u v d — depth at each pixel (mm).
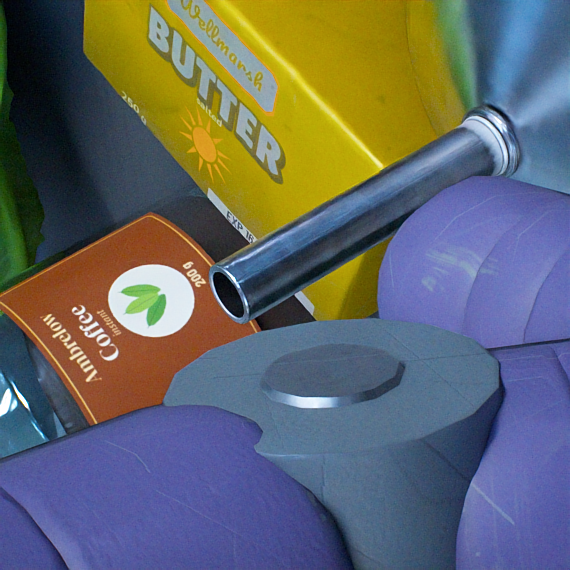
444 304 114
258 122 311
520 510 80
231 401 84
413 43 267
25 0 487
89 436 81
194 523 74
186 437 78
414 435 78
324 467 77
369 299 328
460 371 85
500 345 109
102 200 514
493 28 234
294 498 77
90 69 470
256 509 75
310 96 290
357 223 221
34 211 499
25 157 556
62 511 72
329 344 91
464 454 80
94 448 78
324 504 78
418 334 91
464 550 81
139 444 78
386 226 224
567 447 81
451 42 246
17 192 486
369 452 77
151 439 78
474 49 239
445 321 114
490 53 235
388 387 83
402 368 86
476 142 232
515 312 108
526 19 229
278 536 75
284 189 316
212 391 85
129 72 350
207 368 89
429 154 230
